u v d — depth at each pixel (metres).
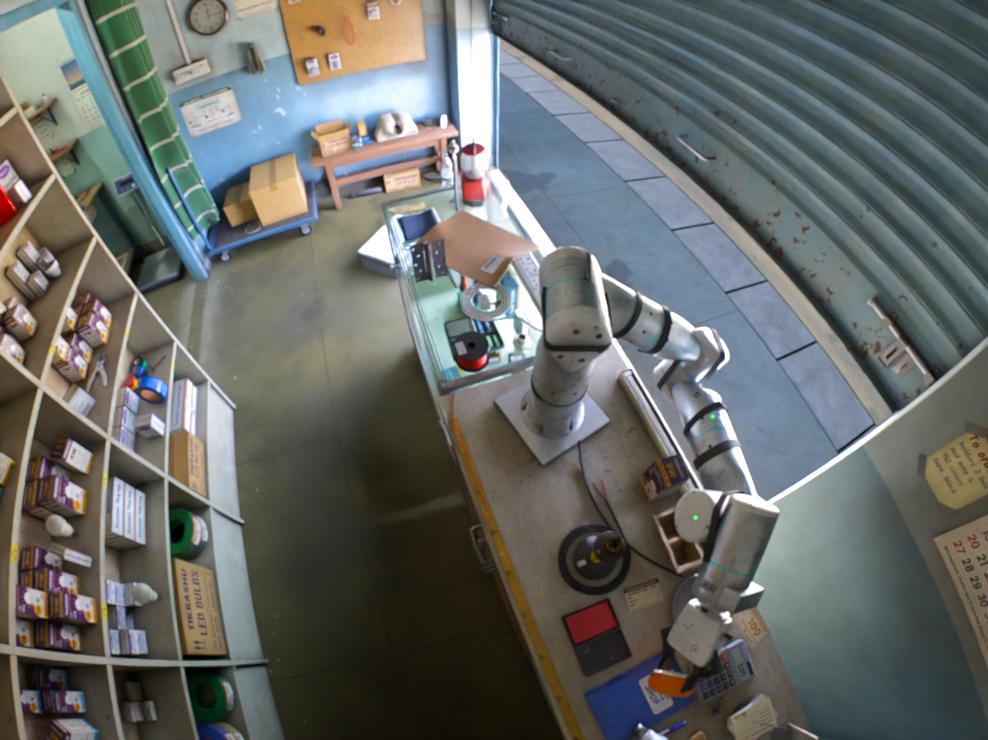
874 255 0.771
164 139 1.909
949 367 0.637
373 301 2.518
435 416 2.098
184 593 1.121
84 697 0.573
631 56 1.352
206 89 2.148
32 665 0.530
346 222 2.961
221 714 1.020
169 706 0.824
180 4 1.632
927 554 0.545
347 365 2.263
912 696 0.531
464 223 1.515
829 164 0.809
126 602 0.954
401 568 1.690
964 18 0.331
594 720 0.689
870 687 0.665
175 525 1.402
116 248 2.678
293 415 2.091
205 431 1.700
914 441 0.573
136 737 0.731
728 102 1.038
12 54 1.204
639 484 0.987
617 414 1.094
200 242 2.606
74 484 0.891
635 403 1.089
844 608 0.776
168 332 1.542
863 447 0.701
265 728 1.158
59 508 0.776
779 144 0.937
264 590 1.596
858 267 0.825
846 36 0.603
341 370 2.245
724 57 0.974
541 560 0.892
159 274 2.620
